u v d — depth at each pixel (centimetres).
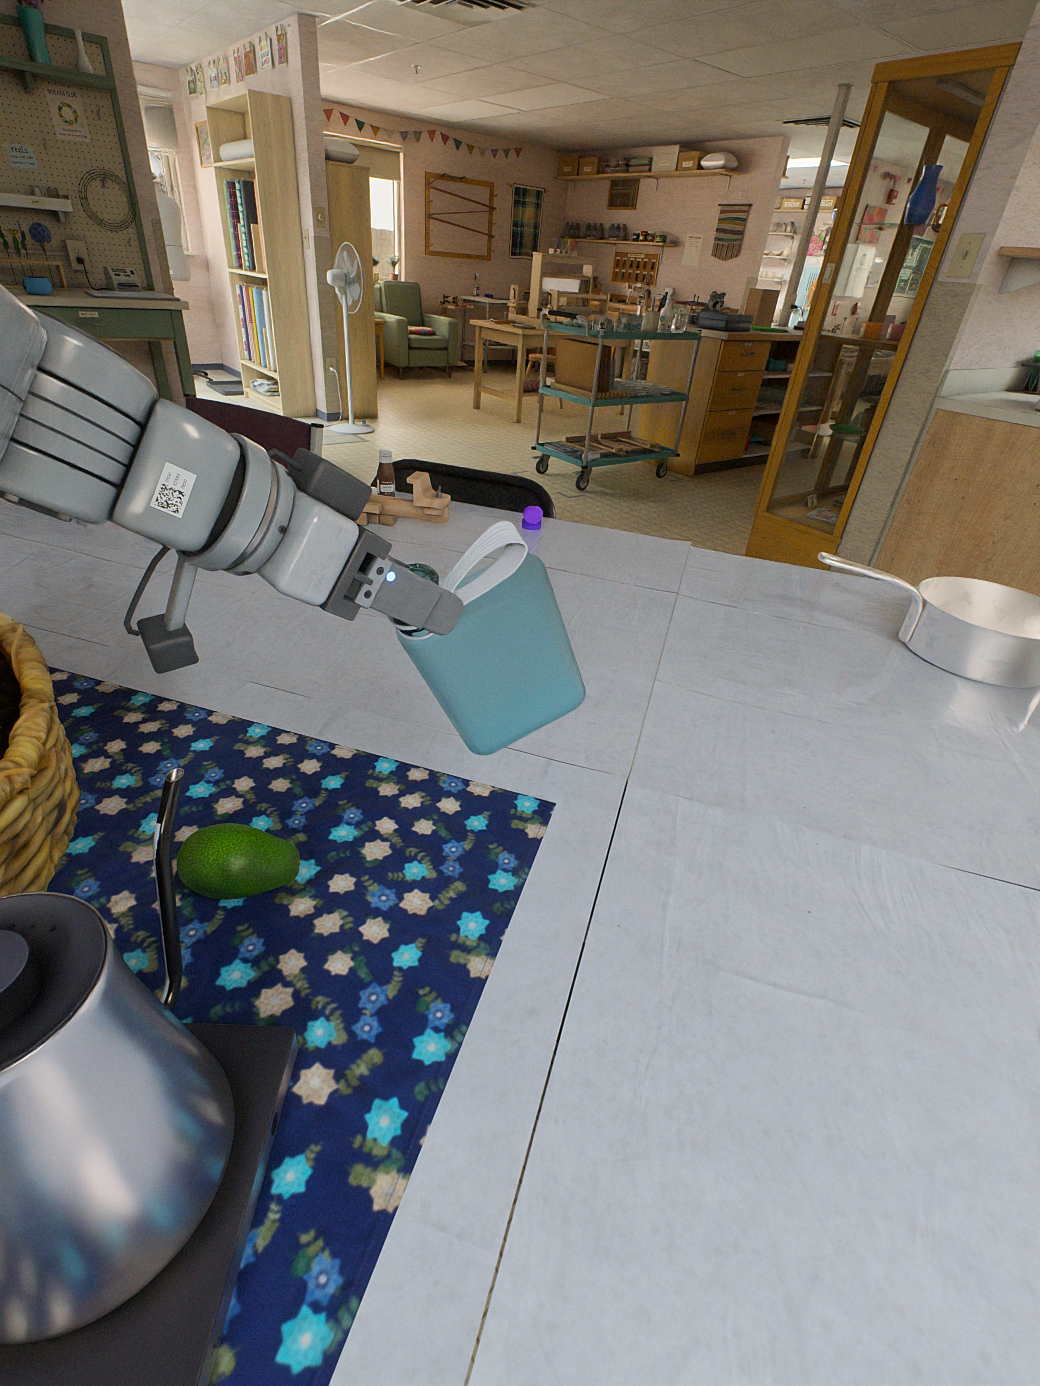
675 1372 31.3
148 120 569.0
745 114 549.4
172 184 608.3
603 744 72.2
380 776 64.9
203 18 426.5
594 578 110.8
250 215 483.6
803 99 490.6
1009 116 187.5
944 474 226.8
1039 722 82.7
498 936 50.5
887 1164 39.4
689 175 686.3
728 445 467.8
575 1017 45.5
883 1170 39.2
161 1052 29.7
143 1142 28.2
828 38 368.1
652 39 392.8
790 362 500.5
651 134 661.0
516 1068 42.4
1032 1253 36.3
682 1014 46.5
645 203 747.2
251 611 92.0
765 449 510.0
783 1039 45.5
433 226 752.6
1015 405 216.9
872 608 108.8
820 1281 34.6
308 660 82.3
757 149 636.3
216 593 95.8
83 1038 24.9
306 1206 35.5
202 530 30.8
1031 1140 41.2
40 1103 24.1
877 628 102.5
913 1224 37.0
